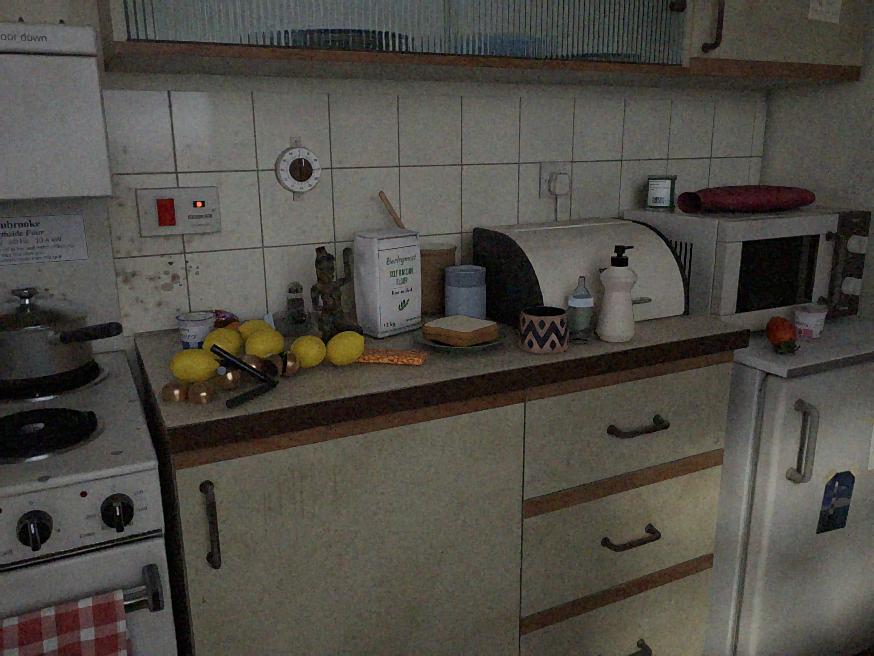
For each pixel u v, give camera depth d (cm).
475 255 153.9
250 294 149.3
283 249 150.2
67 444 92.2
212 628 108.0
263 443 104.8
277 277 151.0
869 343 155.5
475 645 132.1
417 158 158.9
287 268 151.5
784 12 157.7
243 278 147.9
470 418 120.3
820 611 164.8
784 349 147.7
